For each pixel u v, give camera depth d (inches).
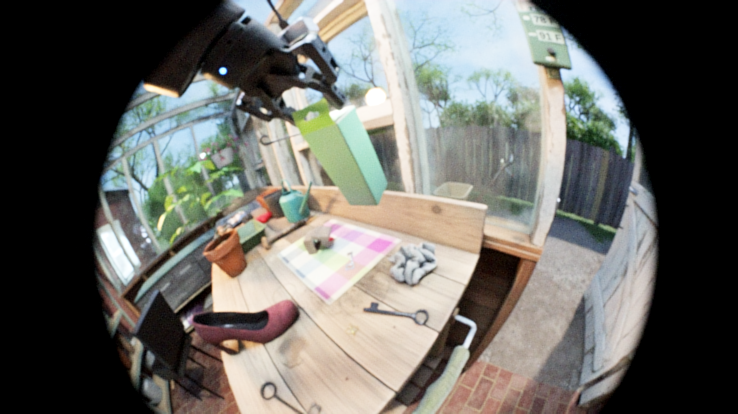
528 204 88.60
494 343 35.25
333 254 20.70
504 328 37.60
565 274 42.08
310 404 7.55
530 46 3.64
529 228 14.34
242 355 10.47
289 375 9.29
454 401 26.55
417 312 12.17
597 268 35.46
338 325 12.65
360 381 8.79
